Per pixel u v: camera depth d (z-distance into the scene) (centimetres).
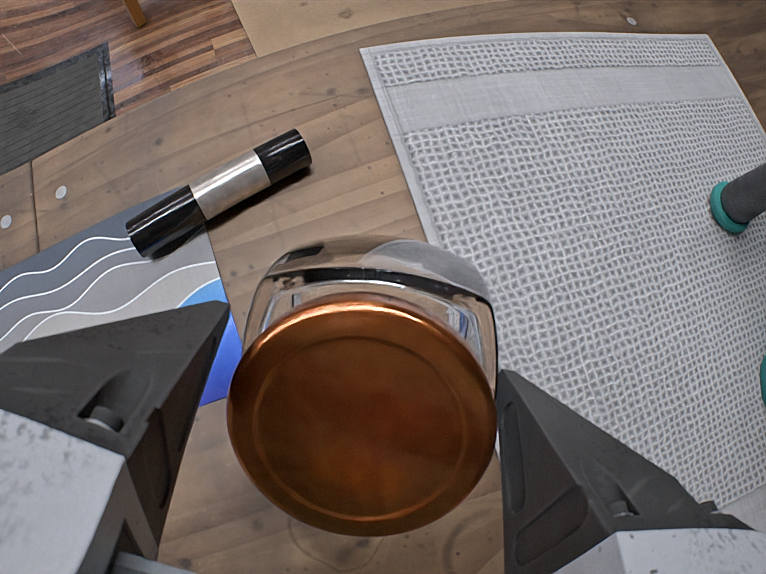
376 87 33.7
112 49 137.6
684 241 32.8
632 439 28.6
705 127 36.3
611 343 30.2
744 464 28.5
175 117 32.2
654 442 28.6
